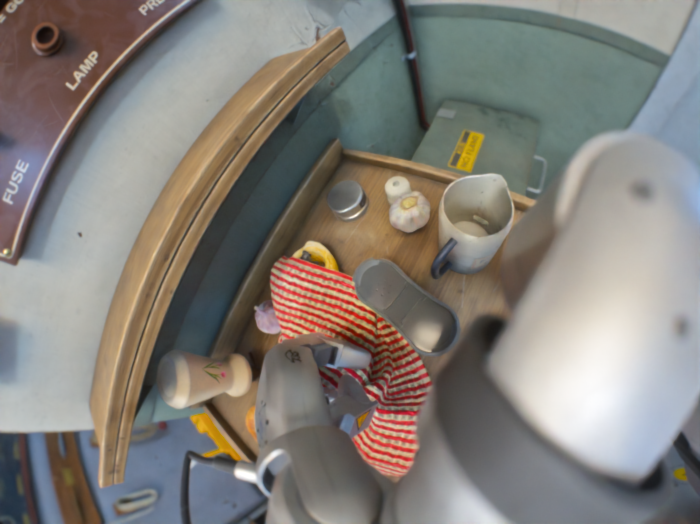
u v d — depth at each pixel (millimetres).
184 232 141
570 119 401
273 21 197
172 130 183
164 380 202
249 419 296
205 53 163
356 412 147
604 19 147
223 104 216
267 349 363
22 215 71
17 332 81
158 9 89
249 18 173
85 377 160
